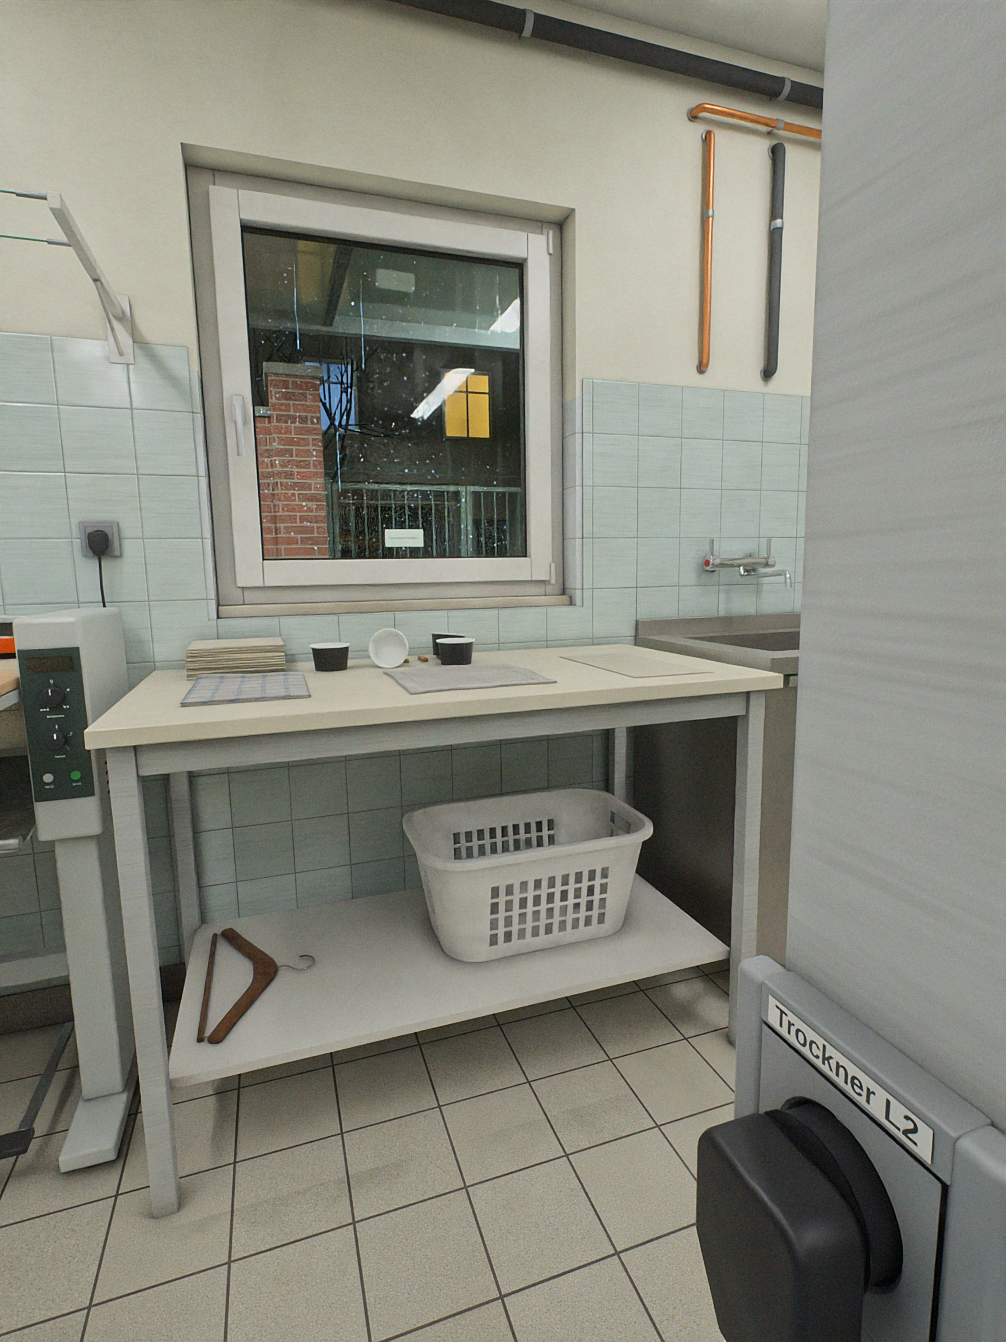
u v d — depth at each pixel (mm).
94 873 1337
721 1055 1554
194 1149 1325
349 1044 1311
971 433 139
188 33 1543
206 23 1552
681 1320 1008
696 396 2070
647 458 2043
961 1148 139
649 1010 1717
